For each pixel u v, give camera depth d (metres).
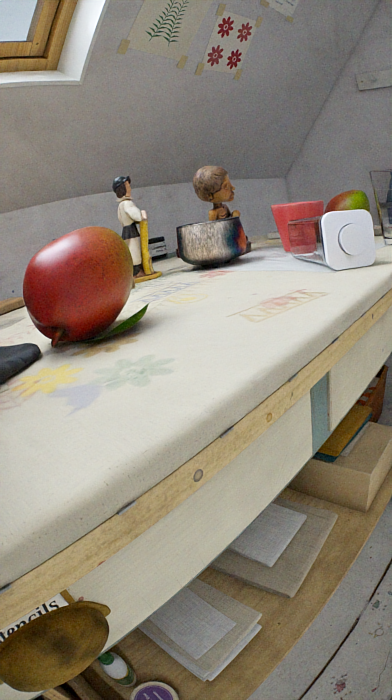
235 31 0.779
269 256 0.703
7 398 0.261
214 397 0.215
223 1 0.665
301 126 1.395
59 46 0.627
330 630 0.734
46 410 0.231
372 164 1.352
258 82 1.021
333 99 1.324
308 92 1.226
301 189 1.628
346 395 0.437
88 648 0.159
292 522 0.796
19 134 0.651
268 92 1.093
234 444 0.228
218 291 0.477
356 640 0.681
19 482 0.159
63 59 0.649
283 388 0.264
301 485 0.971
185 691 0.480
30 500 0.145
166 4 0.593
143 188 1.085
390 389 1.674
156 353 0.299
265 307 0.371
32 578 0.131
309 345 0.279
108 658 0.471
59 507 0.142
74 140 0.775
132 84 0.750
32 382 0.284
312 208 0.656
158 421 0.198
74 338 0.352
